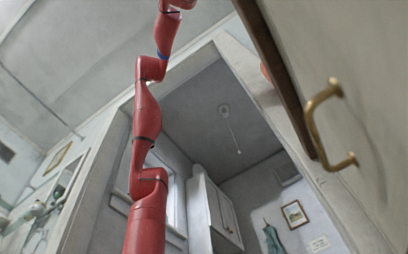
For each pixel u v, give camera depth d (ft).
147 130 2.082
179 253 4.416
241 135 7.591
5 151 5.663
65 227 2.520
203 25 5.473
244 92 6.677
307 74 0.717
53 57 5.367
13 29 4.785
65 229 2.504
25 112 6.075
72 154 4.985
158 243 1.416
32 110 6.078
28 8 4.587
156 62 2.471
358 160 0.682
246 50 3.120
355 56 0.390
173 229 4.473
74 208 2.788
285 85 0.991
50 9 4.731
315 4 0.416
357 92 0.459
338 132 0.736
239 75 2.688
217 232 5.212
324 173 1.199
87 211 2.935
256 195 7.487
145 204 1.621
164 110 6.674
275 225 6.362
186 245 4.803
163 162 5.980
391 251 0.760
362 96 0.447
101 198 3.298
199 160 7.991
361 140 0.576
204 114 6.931
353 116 0.547
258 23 0.826
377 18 0.276
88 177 3.308
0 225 4.394
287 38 0.698
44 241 2.724
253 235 6.530
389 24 0.259
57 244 2.331
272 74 0.956
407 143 0.363
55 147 6.843
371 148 0.537
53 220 3.025
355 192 0.923
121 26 5.226
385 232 0.747
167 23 1.911
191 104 6.676
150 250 1.337
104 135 4.229
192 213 5.492
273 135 7.773
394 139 0.404
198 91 6.466
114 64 5.720
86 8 4.871
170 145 7.011
